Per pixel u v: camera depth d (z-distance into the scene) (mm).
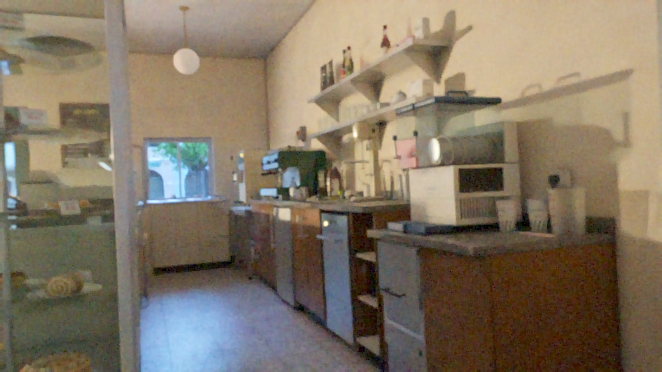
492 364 1783
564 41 2181
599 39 2018
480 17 2702
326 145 4672
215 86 7090
